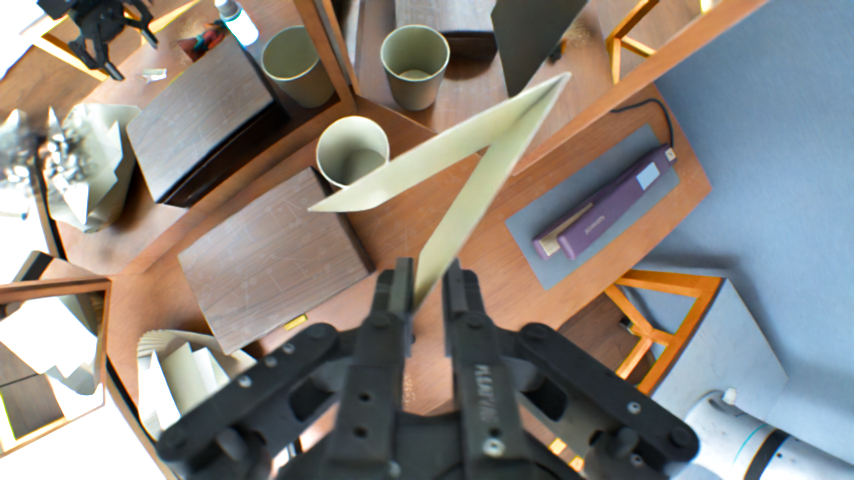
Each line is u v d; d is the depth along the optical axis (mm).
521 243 414
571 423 75
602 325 1166
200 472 53
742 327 453
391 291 111
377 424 59
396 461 57
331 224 340
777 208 395
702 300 484
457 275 120
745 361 451
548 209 416
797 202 352
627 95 143
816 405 414
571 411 74
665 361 471
